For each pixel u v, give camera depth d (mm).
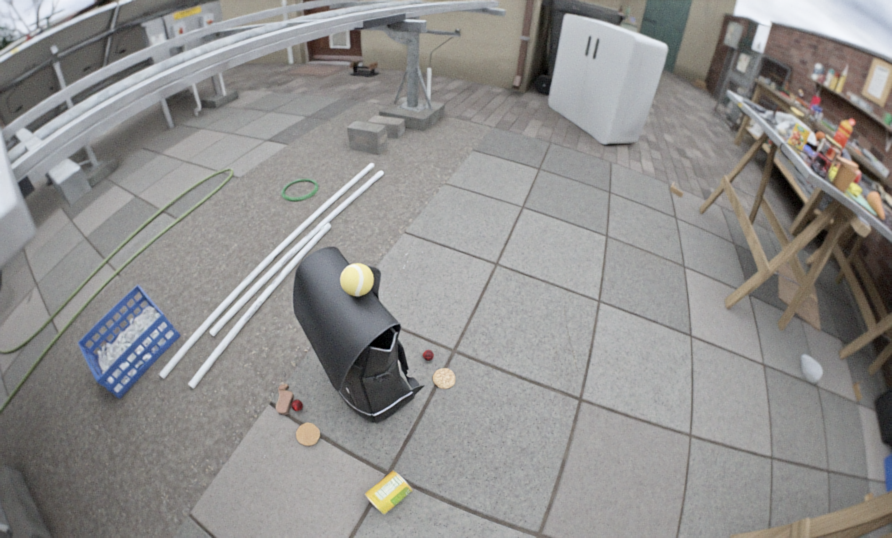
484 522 755
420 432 937
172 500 694
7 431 626
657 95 3861
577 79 2371
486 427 950
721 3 4165
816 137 926
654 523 698
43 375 855
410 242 1496
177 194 1760
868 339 818
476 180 1864
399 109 2332
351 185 1767
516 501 793
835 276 1457
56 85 1482
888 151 948
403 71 3448
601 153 2235
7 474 461
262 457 843
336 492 798
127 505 640
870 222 564
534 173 1956
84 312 1116
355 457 879
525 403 1004
